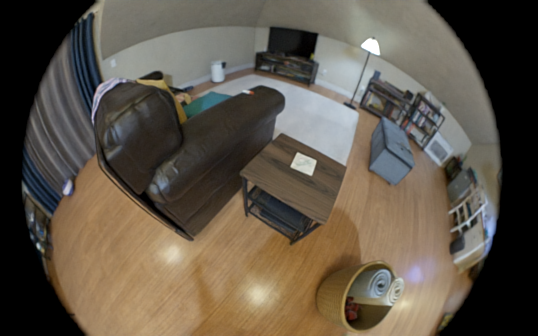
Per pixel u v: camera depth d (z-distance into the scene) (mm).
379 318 331
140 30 793
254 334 525
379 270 423
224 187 855
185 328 482
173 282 677
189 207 643
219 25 1834
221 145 561
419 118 1638
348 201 1140
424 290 479
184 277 715
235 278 760
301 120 1801
